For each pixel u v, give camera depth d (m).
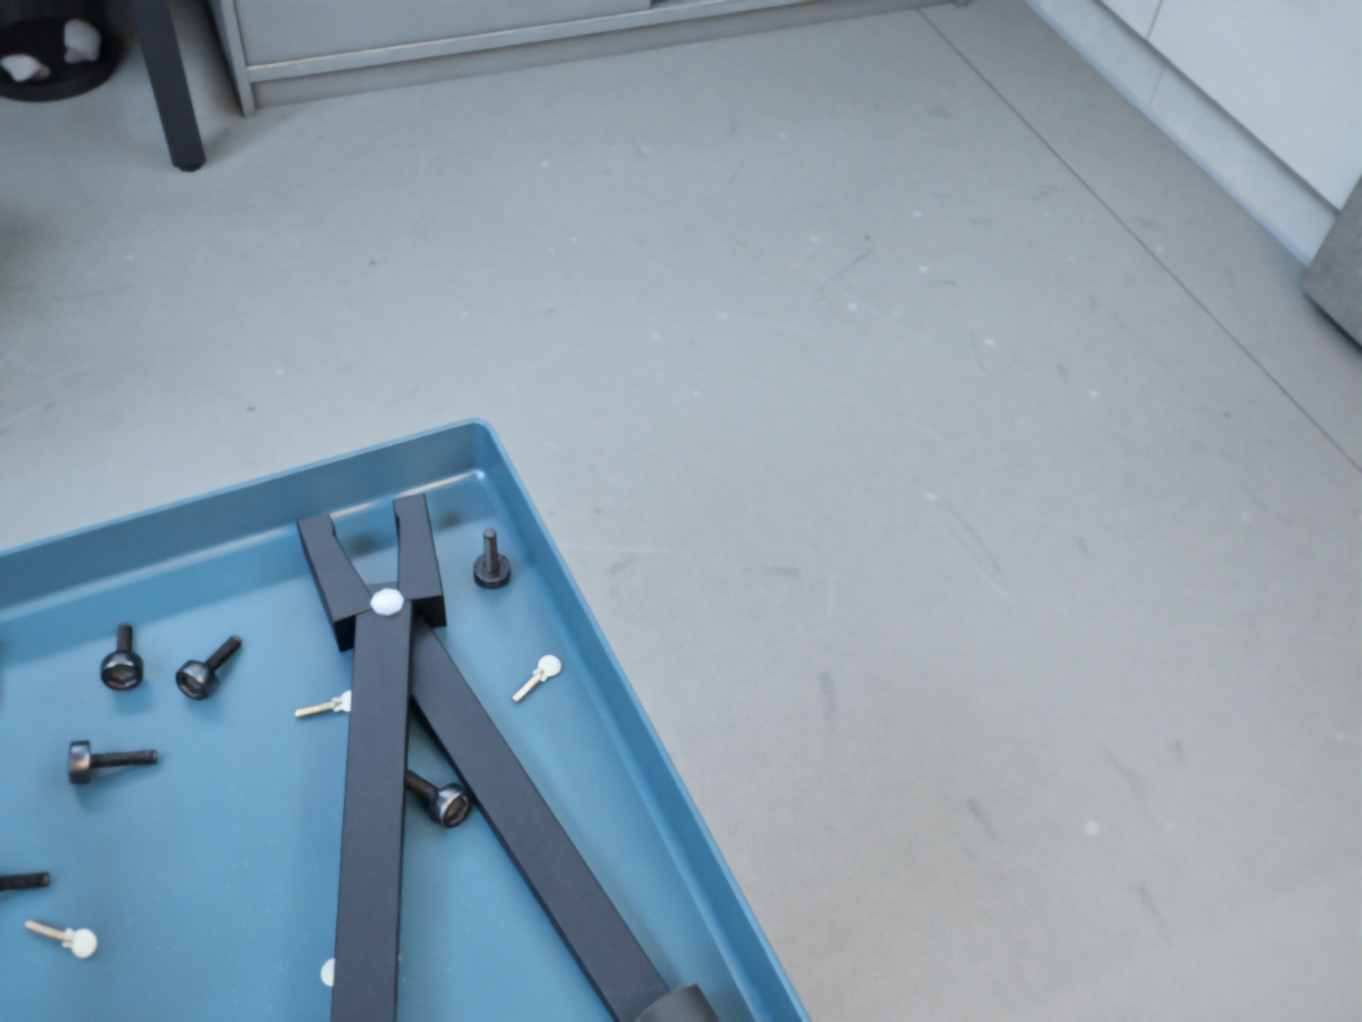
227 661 0.553
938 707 1.465
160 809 0.507
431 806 0.501
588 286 1.892
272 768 0.522
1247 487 1.722
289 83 2.104
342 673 0.553
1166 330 1.918
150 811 0.507
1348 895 1.351
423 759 0.529
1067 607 1.571
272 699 0.543
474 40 2.152
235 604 0.572
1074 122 2.262
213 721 0.534
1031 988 1.264
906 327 1.883
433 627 0.570
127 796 0.510
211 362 1.736
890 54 2.365
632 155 2.109
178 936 0.476
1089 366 1.855
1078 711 1.475
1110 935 1.305
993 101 2.287
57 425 1.644
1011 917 1.309
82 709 0.533
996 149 2.192
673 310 1.871
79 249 1.863
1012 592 1.580
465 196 2.008
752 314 1.878
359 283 1.860
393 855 0.476
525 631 0.574
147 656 0.552
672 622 1.515
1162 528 1.665
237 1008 0.461
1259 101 1.969
